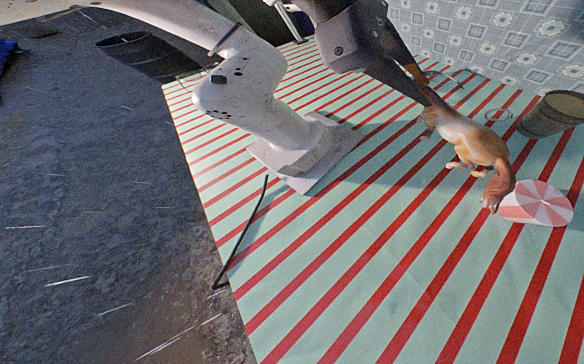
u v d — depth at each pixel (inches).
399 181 14.46
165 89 25.92
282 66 11.69
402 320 9.30
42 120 64.49
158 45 61.29
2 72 92.61
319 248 11.65
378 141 17.34
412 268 10.70
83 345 26.82
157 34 121.48
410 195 13.65
